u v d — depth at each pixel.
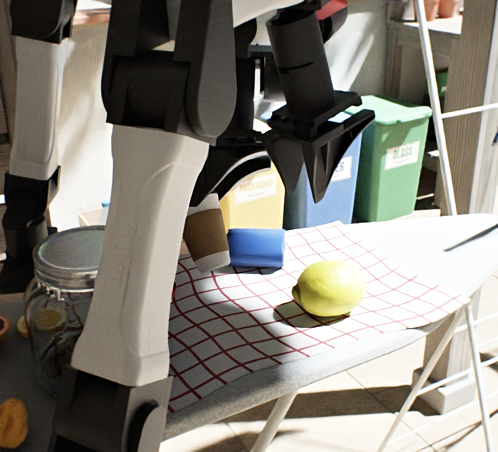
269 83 0.886
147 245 0.506
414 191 3.236
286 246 1.060
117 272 0.512
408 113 3.012
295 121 0.746
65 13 0.866
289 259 1.021
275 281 0.960
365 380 2.125
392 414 1.984
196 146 0.522
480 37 1.567
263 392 0.753
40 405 0.725
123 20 0.514
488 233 1.094
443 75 3.353
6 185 0.946
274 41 0.723
